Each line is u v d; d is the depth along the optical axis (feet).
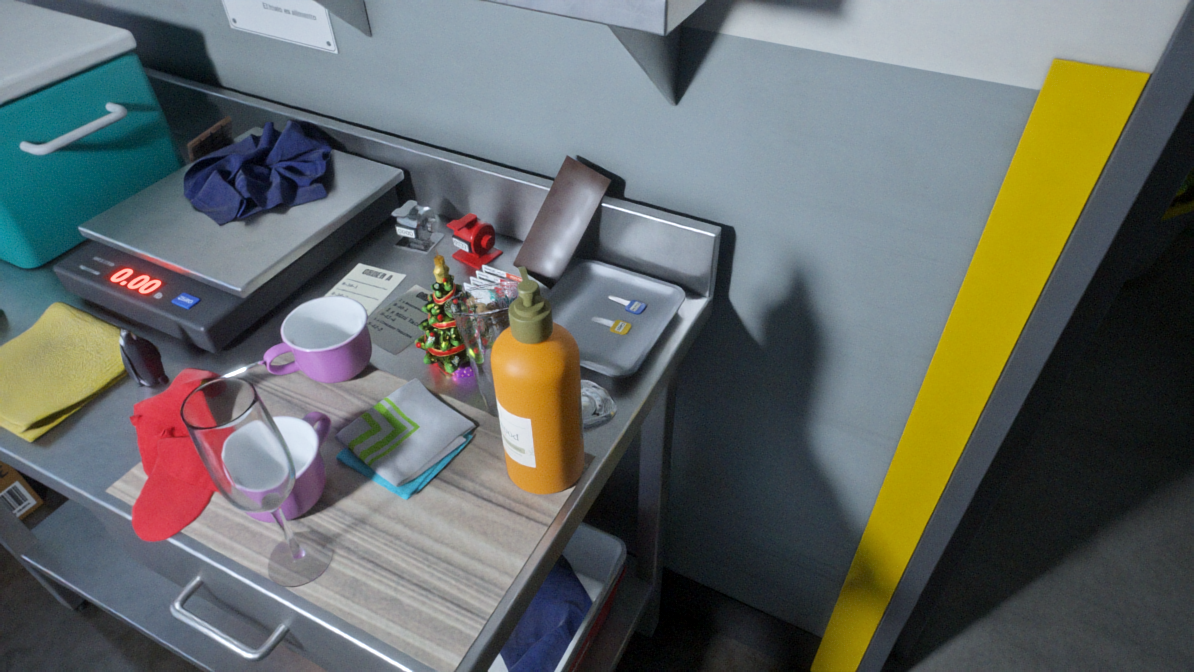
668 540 4.829
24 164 3.219
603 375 2.914
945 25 2.309
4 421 2.728
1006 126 2.406
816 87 2.602
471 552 2.359
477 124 3.404
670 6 1.915
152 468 2.589
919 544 3.745
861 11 2.391
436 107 3.454
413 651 2.136
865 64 2.483
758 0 2.513
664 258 3.211
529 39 3.006
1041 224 2.531
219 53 3.907
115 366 2.908
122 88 3.478
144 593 4.652
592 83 2.998
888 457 3.513
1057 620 5.311
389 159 3.616
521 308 2.117
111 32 3.412
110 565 4.791
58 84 3.260
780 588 4.583
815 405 3.520
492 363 2.225
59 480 2.581
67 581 4.716
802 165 2.804
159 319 2.986
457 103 3.382
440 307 2.706
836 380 3.369
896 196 2.713
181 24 3.902
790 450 3.788
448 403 2.807
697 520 4.542
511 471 2.499
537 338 2.147
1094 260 2.513
